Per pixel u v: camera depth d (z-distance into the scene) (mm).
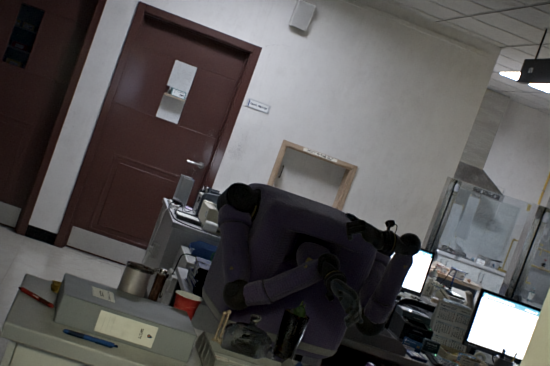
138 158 8589
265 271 3202
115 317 2609
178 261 5789
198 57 8567
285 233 3201
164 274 3018
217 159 8562
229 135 8554
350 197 8781
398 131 8777
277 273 3244
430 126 8813
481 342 4816
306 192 8882
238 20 8473
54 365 2486
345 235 3253
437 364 4413
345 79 8659
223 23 8458
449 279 9258
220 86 8620
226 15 8454
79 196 8445
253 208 3260
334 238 3239
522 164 12602
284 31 8538
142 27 8472
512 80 10671
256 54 8510
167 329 2637
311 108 8645
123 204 8608
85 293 2669
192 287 4239
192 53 8556
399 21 8645
